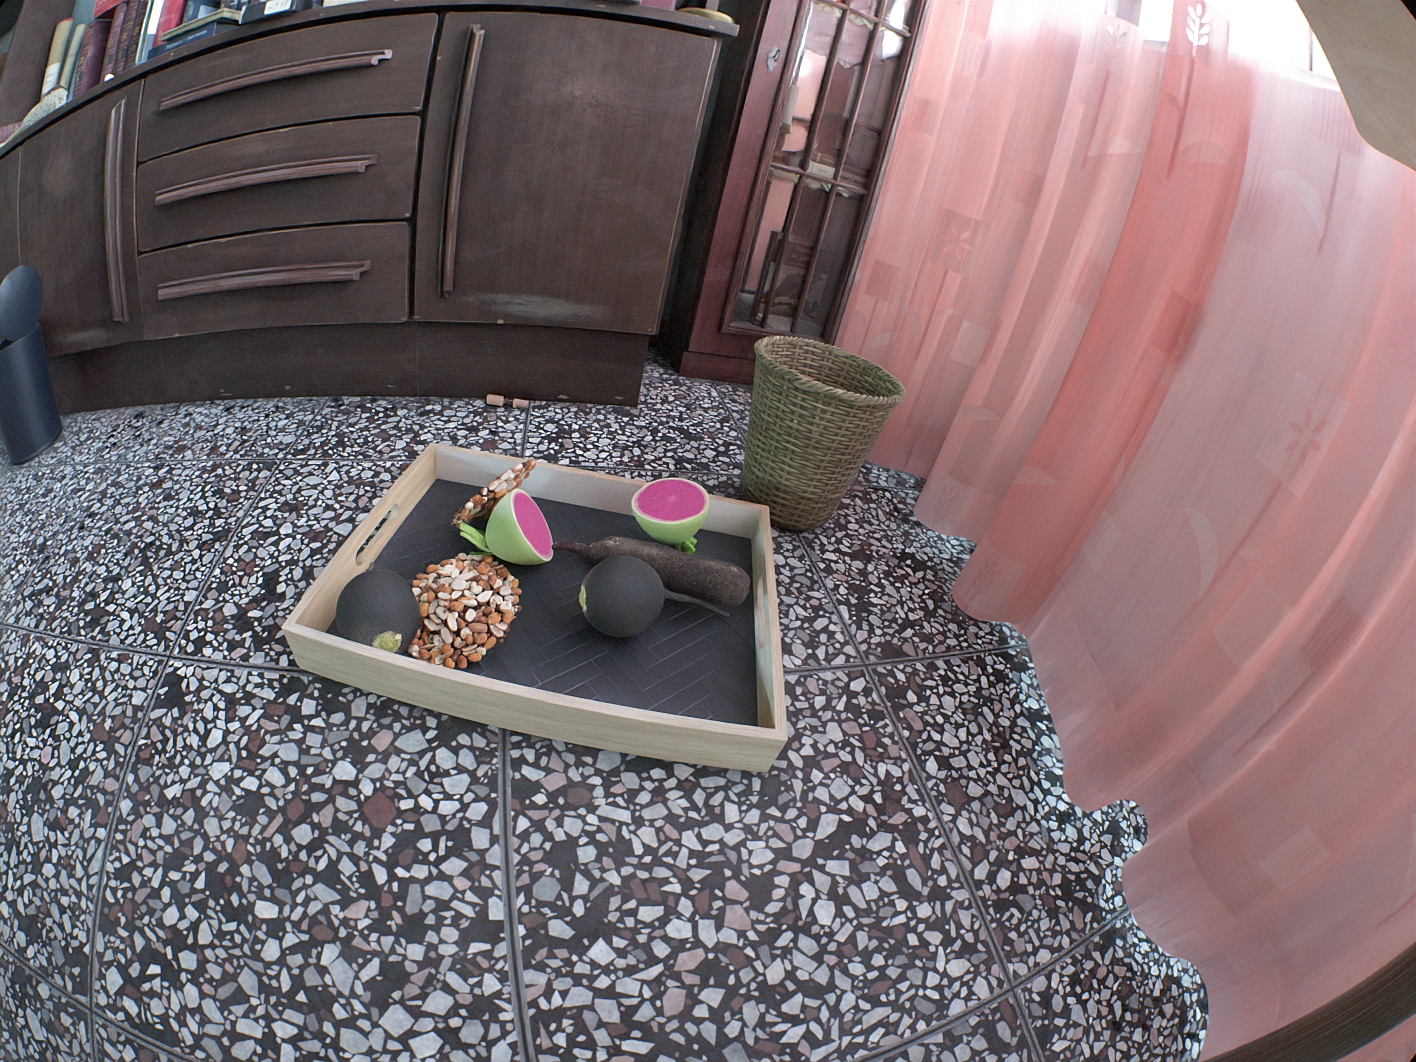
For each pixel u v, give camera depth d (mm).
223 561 499
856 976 326
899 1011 300
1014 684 629
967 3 554
